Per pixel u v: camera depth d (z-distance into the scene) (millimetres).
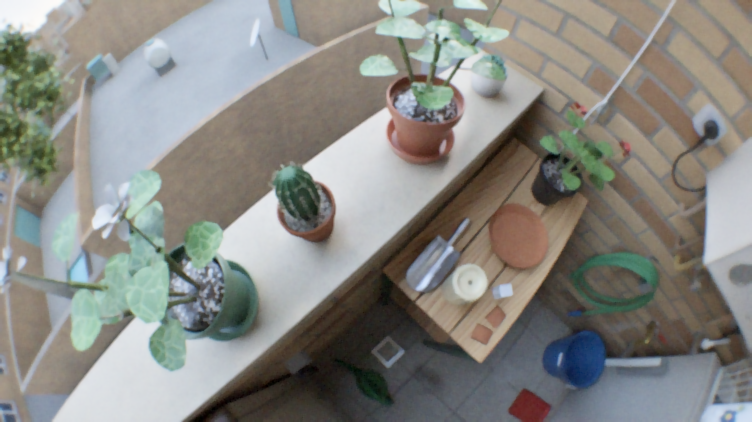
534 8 465
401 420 1101
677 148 378
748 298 161
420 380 1187
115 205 144
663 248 540
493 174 726
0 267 76
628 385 735
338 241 439
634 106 426
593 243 801
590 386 968
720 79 200
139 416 292
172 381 332
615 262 653
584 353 1086
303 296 403
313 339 714
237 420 436
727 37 137
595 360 992
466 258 629
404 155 476
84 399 279
